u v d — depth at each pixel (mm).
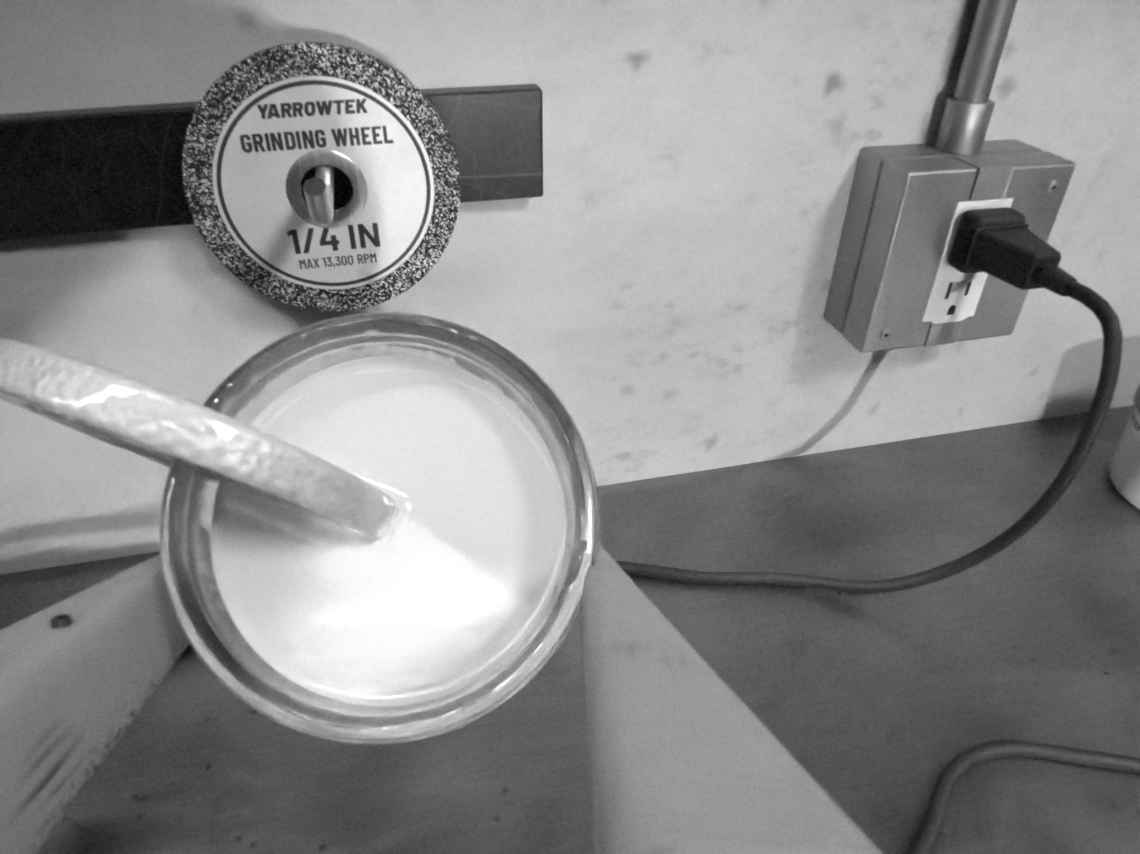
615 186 395
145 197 334
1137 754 355
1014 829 327
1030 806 335
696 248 427
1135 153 459
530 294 419
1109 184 468
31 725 99
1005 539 388
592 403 472
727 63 372
